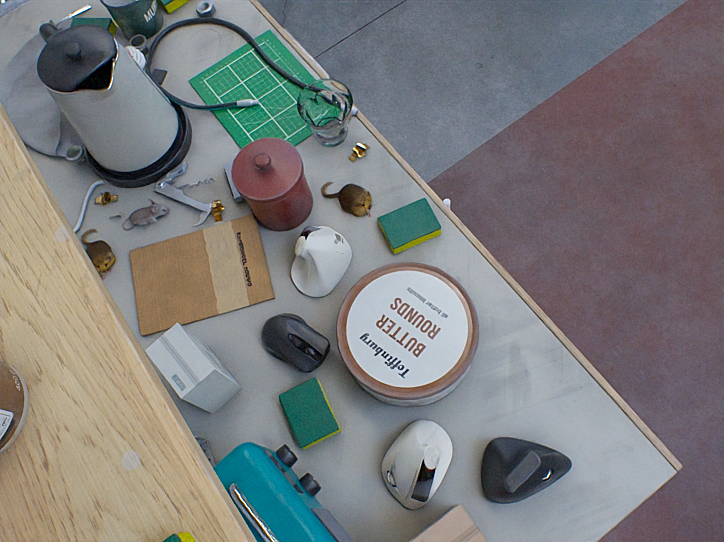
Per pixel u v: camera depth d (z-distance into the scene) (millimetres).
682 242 1829
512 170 1976
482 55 2157
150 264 958
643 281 1797
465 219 1928
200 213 988
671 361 1704
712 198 1871
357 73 2182
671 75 2050
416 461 742
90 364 438
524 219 1908
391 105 2116
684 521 1552
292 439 841
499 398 833
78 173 1042
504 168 1981
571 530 764
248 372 882
